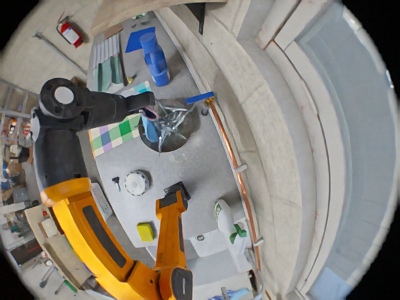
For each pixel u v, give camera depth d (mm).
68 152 66
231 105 313
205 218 488
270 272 294
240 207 489
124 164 495
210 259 763
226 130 434
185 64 508
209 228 487
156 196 491
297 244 148
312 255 119
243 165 355
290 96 149
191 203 490
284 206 202
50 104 50
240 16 100
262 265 399
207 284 510
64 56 513
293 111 148
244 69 185
